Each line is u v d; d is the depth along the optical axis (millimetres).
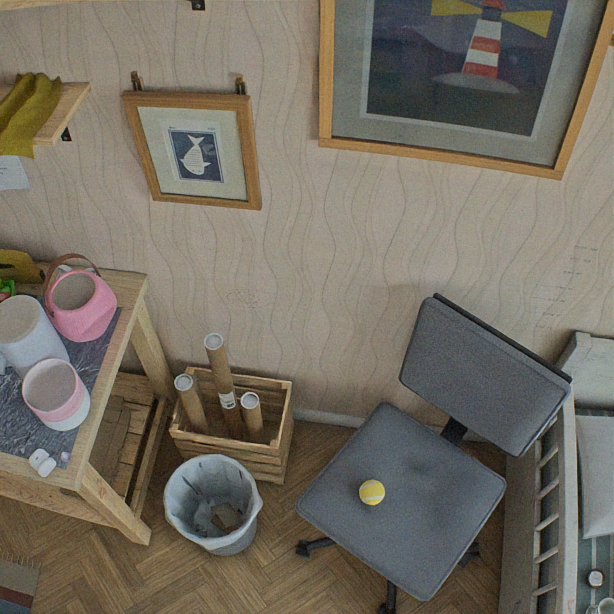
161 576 1818
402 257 1385
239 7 928
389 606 1681
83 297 1495
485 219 1241
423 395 1596
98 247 1537
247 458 1854
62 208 1427
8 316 1250
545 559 1496
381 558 1468
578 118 962
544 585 1449
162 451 2088
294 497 1992
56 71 1078
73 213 1437
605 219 1169
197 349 1890
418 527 1518
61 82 1081
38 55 1047
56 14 965
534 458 1692
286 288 1554
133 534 1753
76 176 1325
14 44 1027
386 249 1372
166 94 1062
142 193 1343
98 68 1065
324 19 904
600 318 1441
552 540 1486
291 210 1318
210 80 1063
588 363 1529
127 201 1373
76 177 1328
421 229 1300
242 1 917
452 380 1476
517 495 1791
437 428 2068
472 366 1391
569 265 1305
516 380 1312
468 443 2099
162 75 1065
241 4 922
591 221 1182
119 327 1493
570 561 1253
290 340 1756
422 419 2047
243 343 1813
